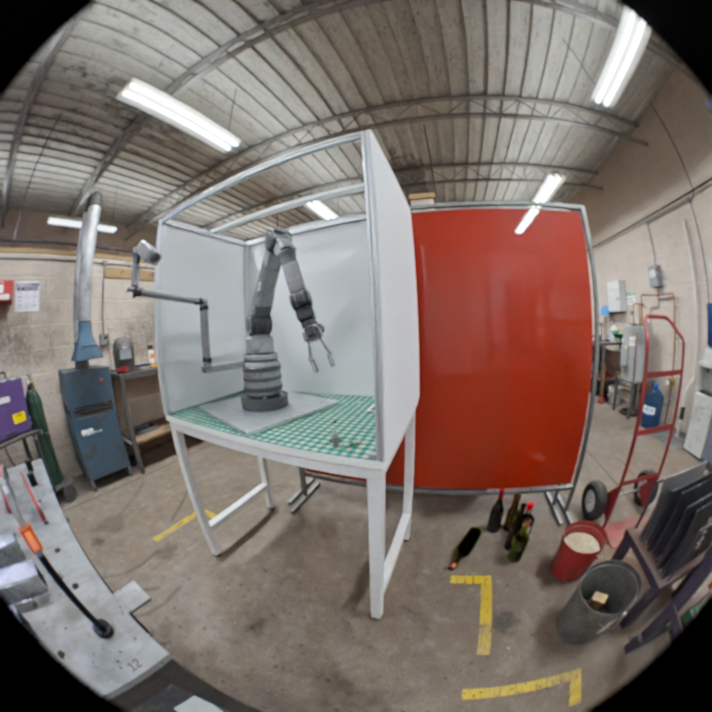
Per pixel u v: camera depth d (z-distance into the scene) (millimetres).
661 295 1672
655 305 1858
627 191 1907
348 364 1283
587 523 757
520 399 1190
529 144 2476
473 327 1247
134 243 4245
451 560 1010
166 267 959
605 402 2707
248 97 1796
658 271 1663
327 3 751
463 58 1318
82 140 1257
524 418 1186
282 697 279
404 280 869
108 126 1331
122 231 3893
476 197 4391
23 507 147
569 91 1244
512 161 3006
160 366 929
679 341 1417
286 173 3579
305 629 643
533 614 528
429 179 3933
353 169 3594
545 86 1317
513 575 798
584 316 1038
